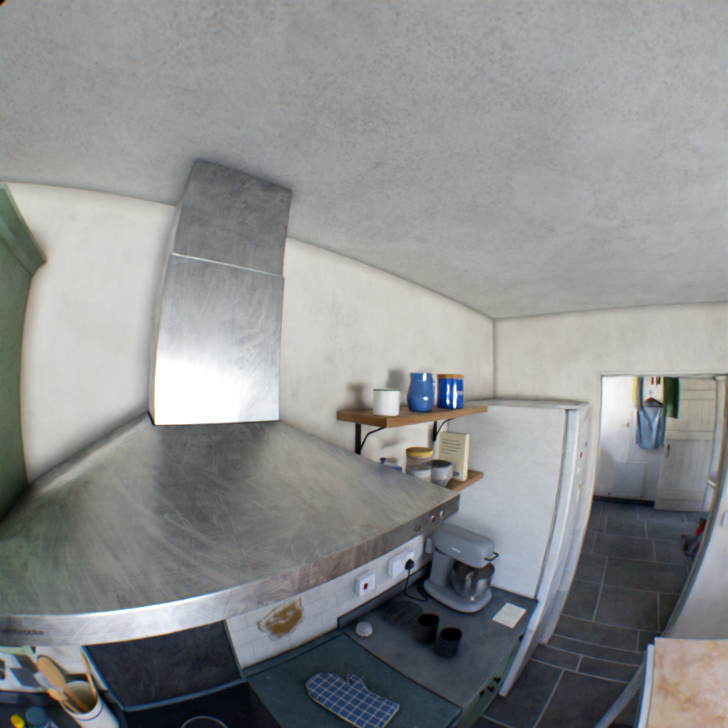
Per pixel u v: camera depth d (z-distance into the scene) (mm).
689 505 2489
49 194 368
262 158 493
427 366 1374
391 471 613
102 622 159
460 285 1299
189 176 495
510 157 459
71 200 416
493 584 1199
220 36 200
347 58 271
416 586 1256
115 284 532
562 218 638
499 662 690
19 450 338
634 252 708
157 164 442
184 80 260
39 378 403
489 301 1521
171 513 318
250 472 450
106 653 348
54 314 427
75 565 184
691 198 362
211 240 497
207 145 425
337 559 389
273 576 316
